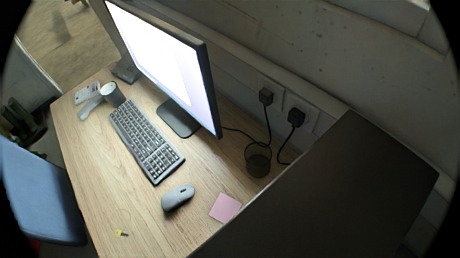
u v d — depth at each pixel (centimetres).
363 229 22.9
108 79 104.9
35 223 55.9
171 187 66.9
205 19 63.3
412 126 31.7
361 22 28.6
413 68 26.3
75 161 77.7
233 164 68.7
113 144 80.0
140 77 101.7
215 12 56.7
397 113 32.8
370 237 22.2
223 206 60.5
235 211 59.2
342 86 39.2
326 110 40.8
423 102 27.8
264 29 46.2
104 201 66.7
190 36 39.1
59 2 466.8
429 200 31.4
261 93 49.9
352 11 30.6
